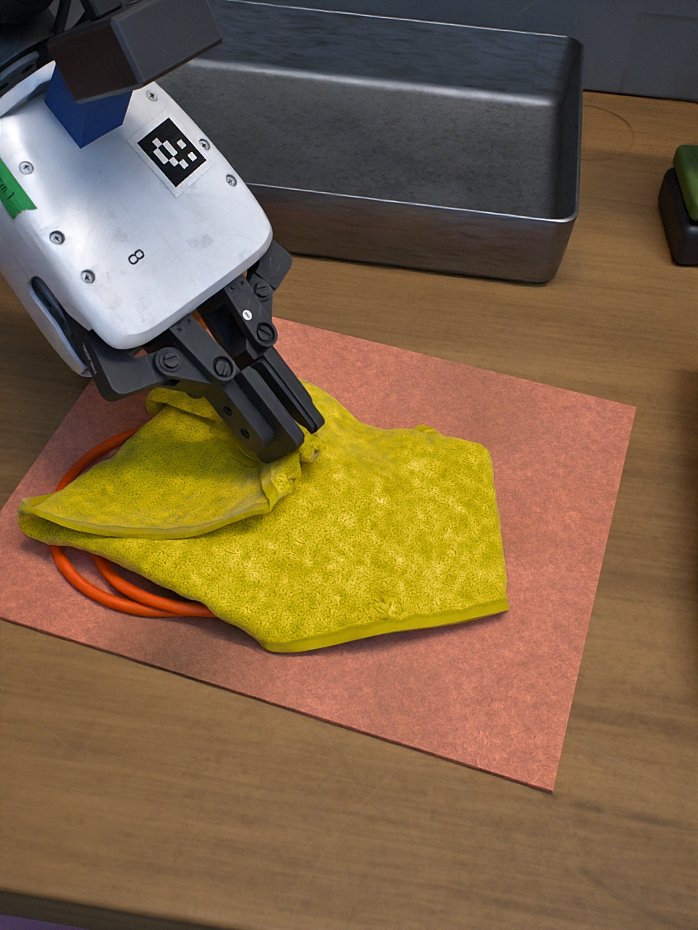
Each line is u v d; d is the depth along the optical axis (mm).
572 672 466
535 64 737
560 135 721
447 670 465
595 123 747
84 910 407
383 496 493
